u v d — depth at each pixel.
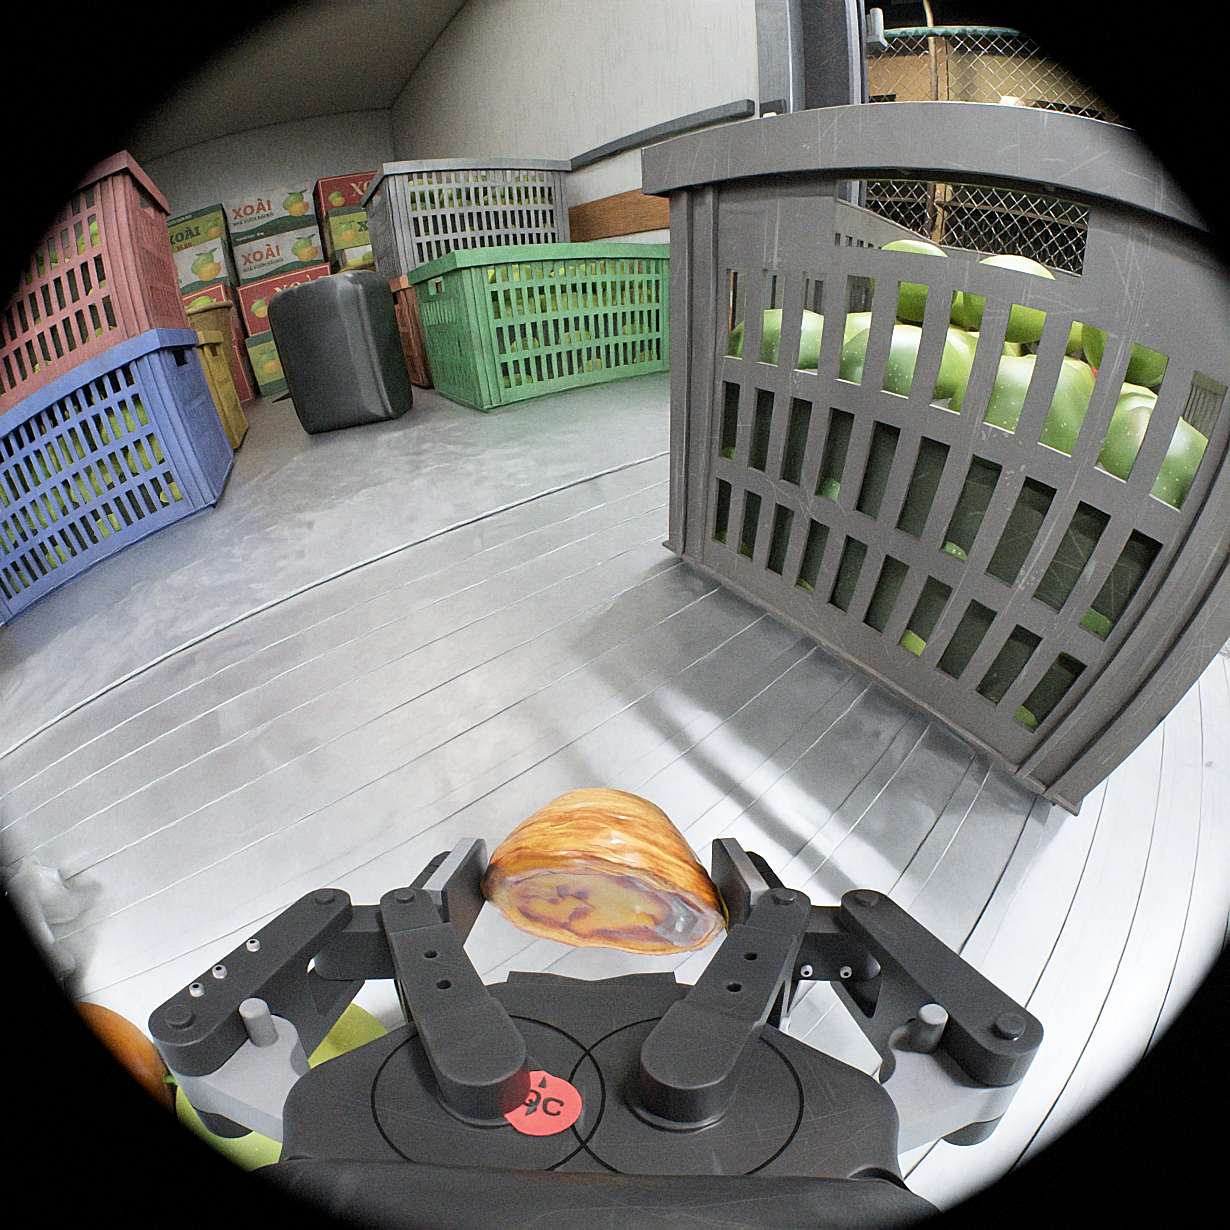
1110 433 0.138
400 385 0.849
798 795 0.211
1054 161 0.072
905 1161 0.074
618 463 0.548
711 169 0.177
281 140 1.496
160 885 0.152
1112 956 0.109
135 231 0.300
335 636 0.319
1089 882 0.142
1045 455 0.136
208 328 0.994
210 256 1.307
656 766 0.229
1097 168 0.062
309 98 1.291
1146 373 0.178
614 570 0.373
